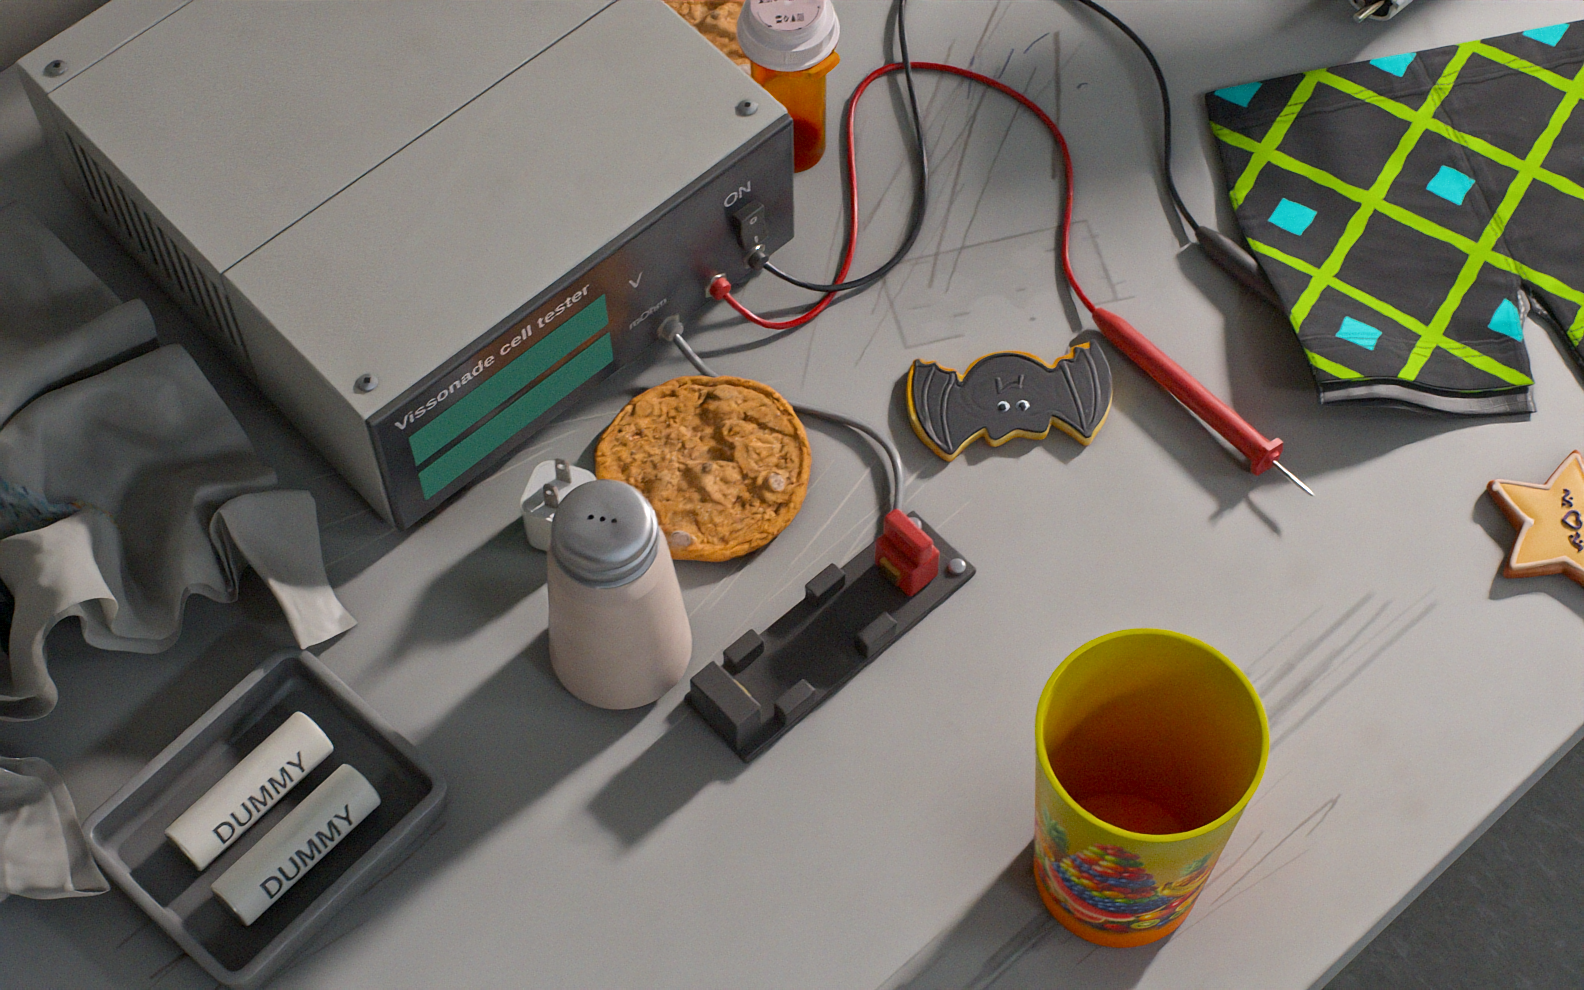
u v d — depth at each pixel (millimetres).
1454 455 1125
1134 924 991
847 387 1143
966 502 1115
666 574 1010
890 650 1081
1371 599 1092
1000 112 1215
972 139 1207
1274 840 1040
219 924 1021
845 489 1118
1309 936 1021
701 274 1130
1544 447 1127
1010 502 1115
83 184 1151
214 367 1148
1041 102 1217
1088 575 1098
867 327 1158
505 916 1025
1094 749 1012
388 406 1028
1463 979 1951
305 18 1121
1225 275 1170
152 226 1121
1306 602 1091
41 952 1019
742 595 1093
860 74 1226
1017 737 1062
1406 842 1039
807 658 1074
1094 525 1109
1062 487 1118
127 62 1110
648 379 1145
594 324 1093
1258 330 1156
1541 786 2025
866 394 1141
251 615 1090
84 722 1066
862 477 1120
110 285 1169
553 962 1016
